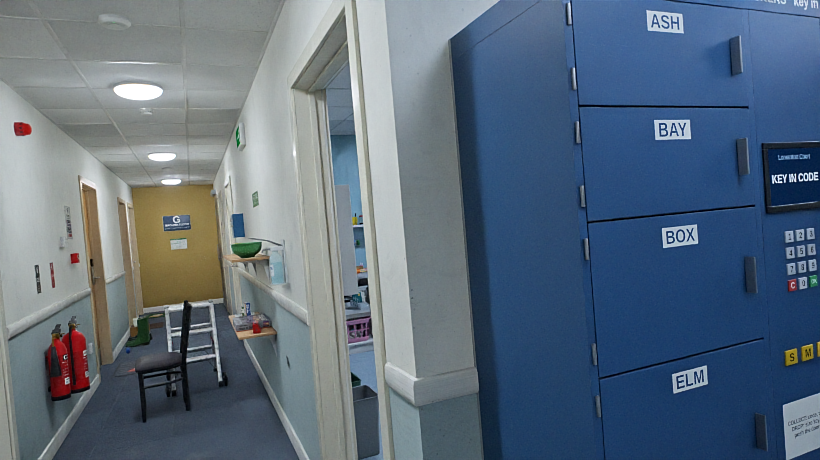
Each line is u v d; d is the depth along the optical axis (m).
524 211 1.129
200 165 7.779
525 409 1.192
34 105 3.827
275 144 3.046
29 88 3.426
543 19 1.016
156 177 8.799
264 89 3.250
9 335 2.895
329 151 2.502
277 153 3.008
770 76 1.191
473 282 1.364
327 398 2.482
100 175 6.605
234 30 2.734
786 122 1.212
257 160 3.860
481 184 1.284
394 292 1.427
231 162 6.019
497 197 1.222
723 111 1.128
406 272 1.333
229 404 4.279
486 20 1.200
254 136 3.899
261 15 2.579
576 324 1.005
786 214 1.209
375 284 1.529
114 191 7.736
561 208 1.016
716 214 1.117
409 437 1.417
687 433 1.079
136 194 10.165
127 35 2.689
